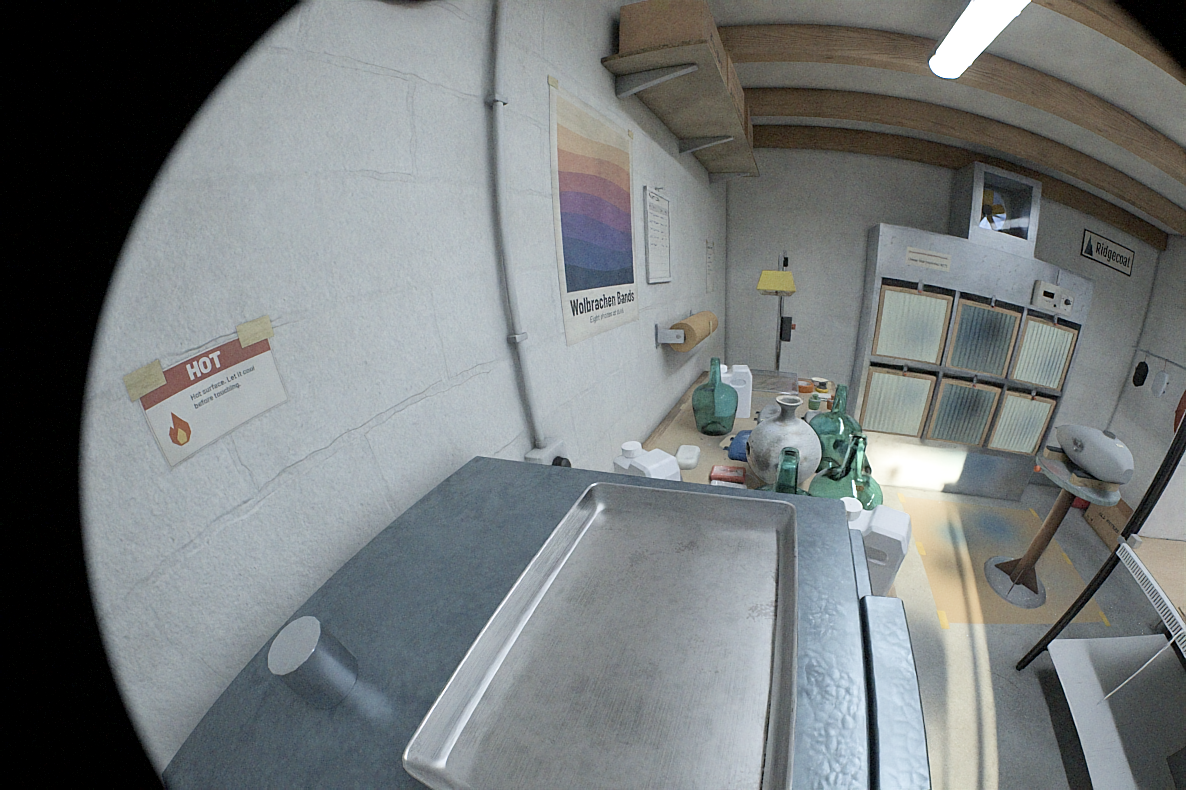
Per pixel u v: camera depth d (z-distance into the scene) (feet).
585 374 2.672
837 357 8.227
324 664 0.482
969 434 7.368
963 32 1.256
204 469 0.430
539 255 1.849
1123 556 2.416
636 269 3.211
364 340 0.950
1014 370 6.259
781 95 3.947
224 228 0.320
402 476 1.229
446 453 1.471
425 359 1.263
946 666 4.289
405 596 0.816
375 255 0.886
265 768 0.283
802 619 0.824
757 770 0.516
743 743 0.563
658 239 3.530
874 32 2.051
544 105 1.397
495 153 1.205
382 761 0.427
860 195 6.076
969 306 5.910
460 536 1.059
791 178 6.212
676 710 0.623
